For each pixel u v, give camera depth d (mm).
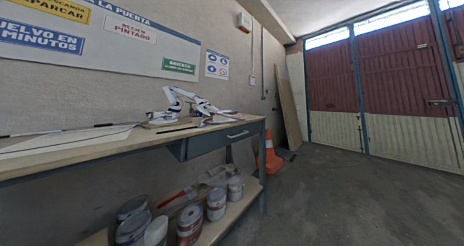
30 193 393
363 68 1635
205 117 763
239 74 1271
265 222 668
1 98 371
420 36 1335
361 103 1594
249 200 627
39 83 420
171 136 358
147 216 461
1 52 372
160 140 336
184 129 435
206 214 541
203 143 440
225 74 1111
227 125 533
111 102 548
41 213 405
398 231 622
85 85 496
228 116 566
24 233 381
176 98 588
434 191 897
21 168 190
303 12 1616
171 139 357
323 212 728
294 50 2345
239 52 1301
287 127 1701
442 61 1211
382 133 1452
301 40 2268
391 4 1482
